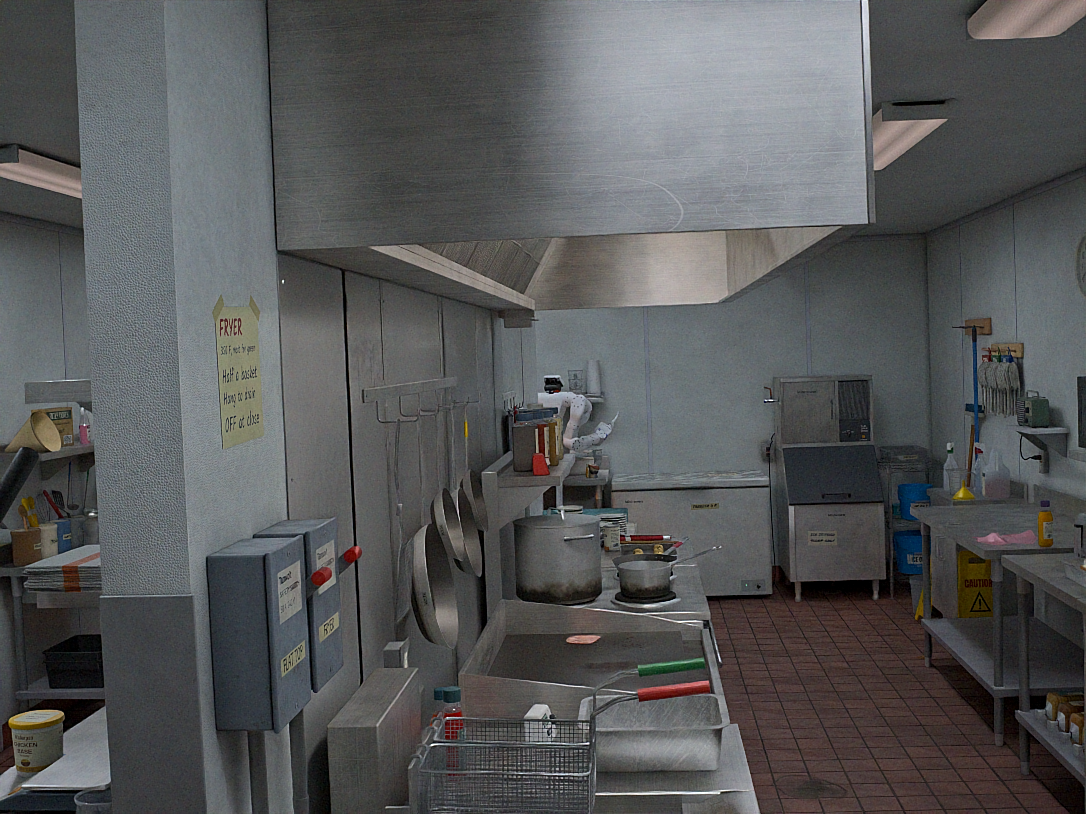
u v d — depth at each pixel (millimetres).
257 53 1955
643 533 8785
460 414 3988
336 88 2003
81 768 2558
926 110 4111
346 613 2399
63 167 4604
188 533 1593
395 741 2250
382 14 1993
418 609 2874
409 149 1999
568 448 8485
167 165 1571
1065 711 4661
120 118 1573
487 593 4252
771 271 3095
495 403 4940
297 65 2006
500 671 3449
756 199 1961
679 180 1969
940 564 7382
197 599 1616
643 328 9399
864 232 8997
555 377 8535
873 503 8527
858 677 6606
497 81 1983
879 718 5863
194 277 1647
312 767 2118
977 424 7684
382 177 2004
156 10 1564
